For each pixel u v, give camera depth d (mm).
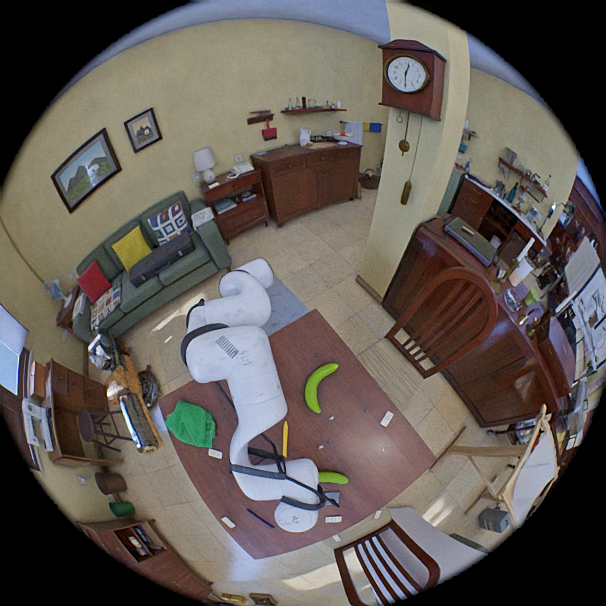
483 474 492
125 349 1254
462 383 1017
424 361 1281
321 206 2300
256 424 245
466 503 484
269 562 434
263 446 497
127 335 1568
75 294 1197
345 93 1497
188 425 508
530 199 959
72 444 489
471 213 1778
